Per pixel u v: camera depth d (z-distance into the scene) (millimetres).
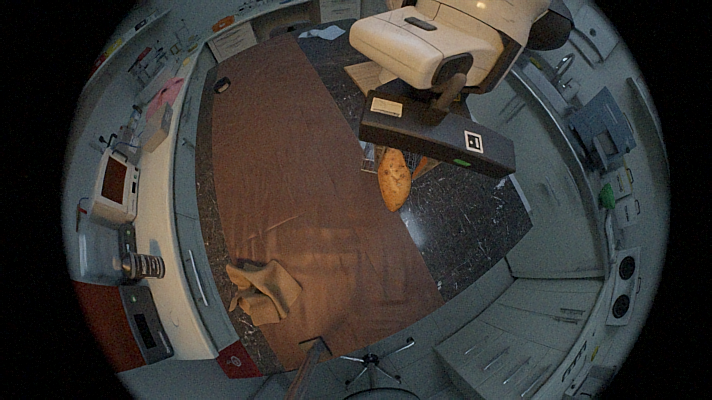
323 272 390
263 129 487
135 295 175
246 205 421
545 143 571
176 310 256
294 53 613
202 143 471
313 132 488
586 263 446
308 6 1138
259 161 457
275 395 609
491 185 473
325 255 401
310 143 477
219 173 442
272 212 421
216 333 327
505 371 415
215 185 431
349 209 432
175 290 273
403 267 401
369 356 886
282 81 552
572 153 427
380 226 425
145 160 368
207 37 676
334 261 398
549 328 442
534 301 710
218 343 308
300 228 414
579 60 310
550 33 58
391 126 106
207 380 371
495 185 474
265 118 499
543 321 516
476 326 901
